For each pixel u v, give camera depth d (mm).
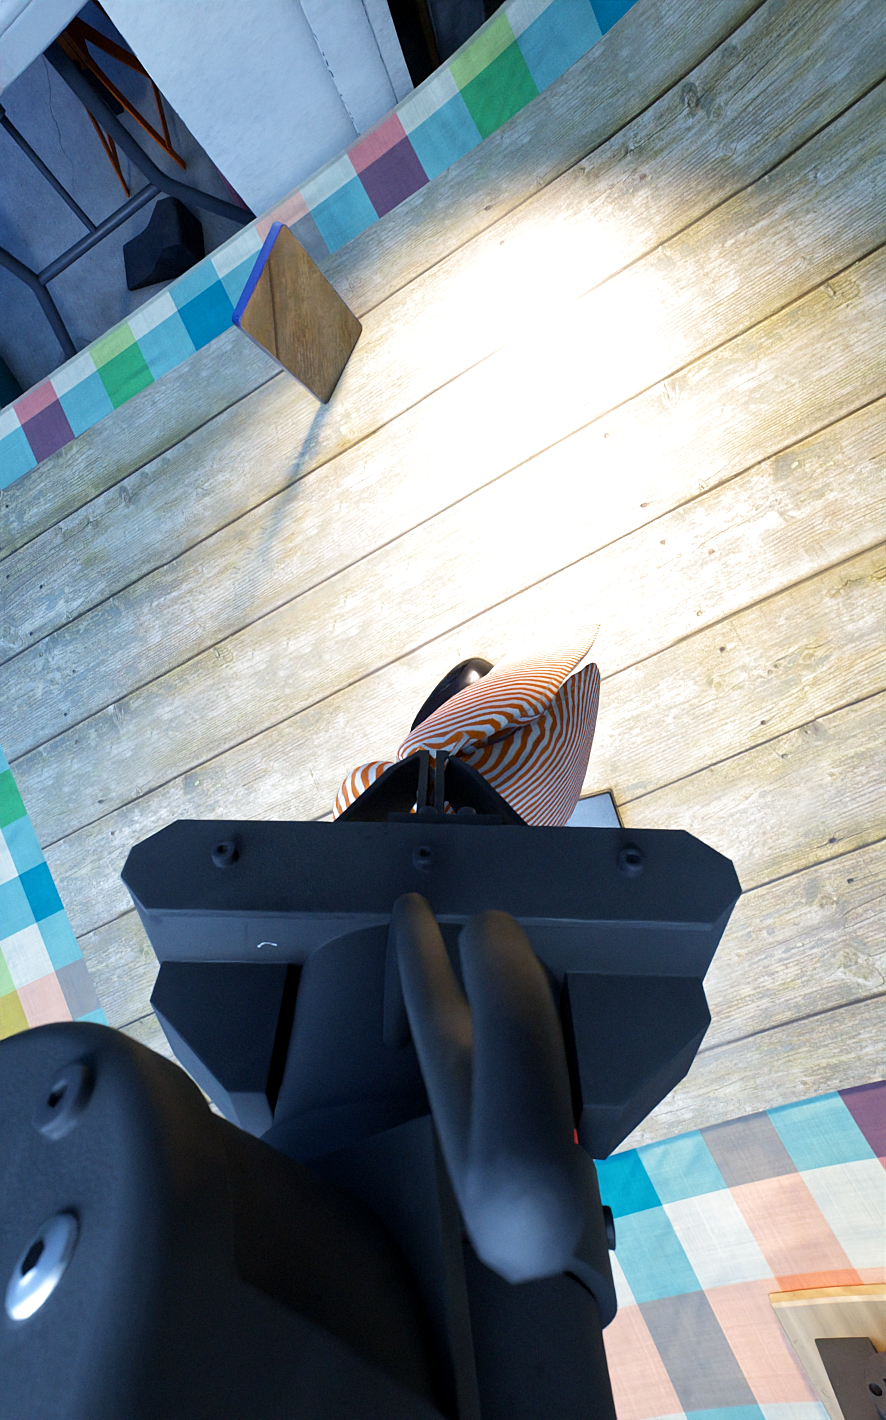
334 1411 69
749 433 615
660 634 633
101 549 797
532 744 268
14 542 830
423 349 696
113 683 791
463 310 686
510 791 269
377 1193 103
